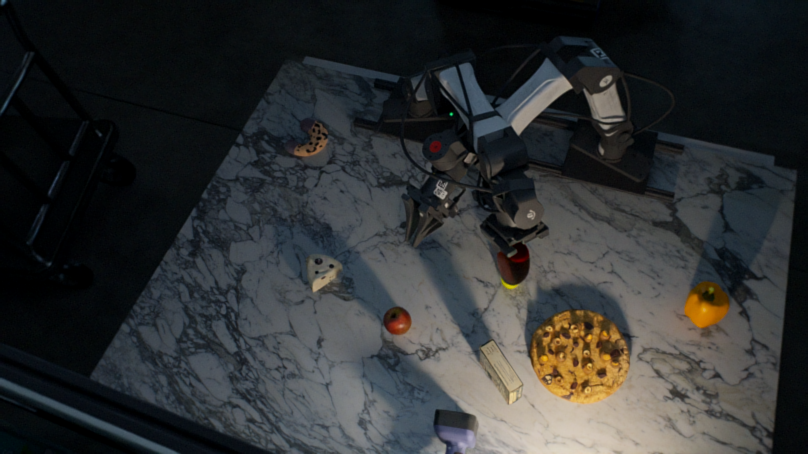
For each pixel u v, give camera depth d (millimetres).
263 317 1427
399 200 1553
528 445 1233
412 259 1467
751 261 1384
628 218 1468
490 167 1101
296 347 1383
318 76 1794
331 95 1752
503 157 1092
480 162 1128
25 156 2296
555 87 1166
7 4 1731
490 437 1248
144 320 1452
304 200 1580
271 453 552
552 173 1544
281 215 1564
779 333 1298
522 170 1127
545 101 1192
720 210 1455
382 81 1735
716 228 1433
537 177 1549
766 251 1393
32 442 1481
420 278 1440
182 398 1349
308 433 1286
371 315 1405
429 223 1286
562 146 1590
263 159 1660
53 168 2254
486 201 1256
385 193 1568
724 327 1315
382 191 1572
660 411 1242
